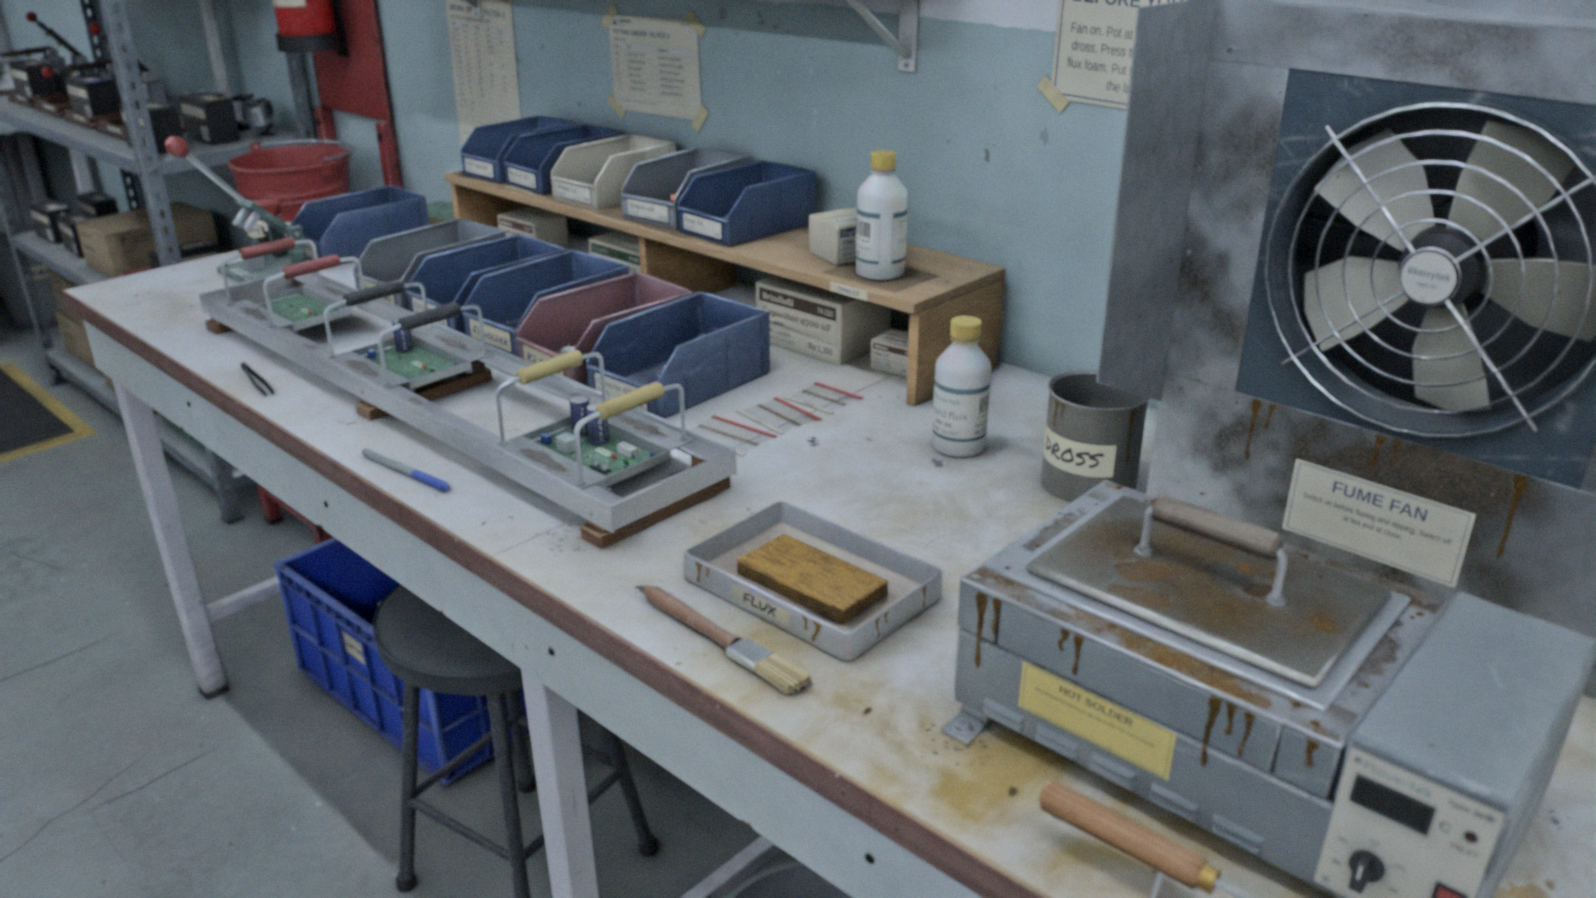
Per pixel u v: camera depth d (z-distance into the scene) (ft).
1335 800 2.349
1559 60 2.638
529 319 5.098
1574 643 2.511
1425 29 2.808
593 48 6.345
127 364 5.890
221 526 9.197
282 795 6.501
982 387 4.221
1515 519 3.039
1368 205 3.111
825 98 5.360
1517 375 3.603
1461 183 2.920
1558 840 2.599
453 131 7.552
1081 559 2.837
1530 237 3.103
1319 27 2.973
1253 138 3.185
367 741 6.914
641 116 6.261
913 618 3.413
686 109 6.002
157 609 8.153
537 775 4.248
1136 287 3.285
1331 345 3.279
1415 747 2.219
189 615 7.002
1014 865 2.562
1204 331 3.474
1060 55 4.491
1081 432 3.900
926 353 4.688
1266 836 2.474
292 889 5.891
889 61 5.050
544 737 4.102
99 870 5.988
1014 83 4.672
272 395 4.883
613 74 6.298
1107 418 3.854
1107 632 2.636
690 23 5.779
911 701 3.073
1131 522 2.995
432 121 7.685
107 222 10.008
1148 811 2.705
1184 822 2.672
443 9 7.185
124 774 6.642
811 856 3.098
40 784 6.559
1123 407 4.123
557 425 4.272
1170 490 3.733
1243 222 3.283
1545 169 2.836
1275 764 2.404
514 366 4.759
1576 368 3.482
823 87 5.346
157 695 7.293
